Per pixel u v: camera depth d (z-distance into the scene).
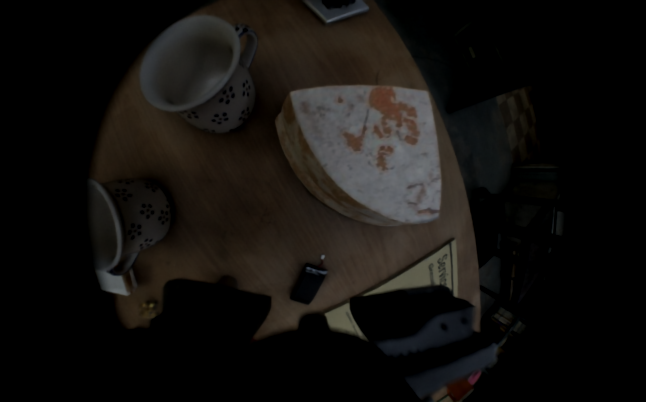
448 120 1.145
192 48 0.101
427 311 0.054
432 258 0.255
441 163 0.239
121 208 0.095
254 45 0.127
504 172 1.413
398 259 0.246
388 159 0.135
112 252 0.105
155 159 0.156
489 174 1.344
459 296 0.305
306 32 0.170
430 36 1.011
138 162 0.150
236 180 0.183
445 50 1.057
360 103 0.123
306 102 0.116
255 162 0.185
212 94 0.093
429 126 0.140
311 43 0.174
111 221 0.124
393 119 0.131
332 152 0.124
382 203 0.139
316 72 0.182
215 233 0.185
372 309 0.091
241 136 0.177
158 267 0.172
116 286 0.136
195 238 0.180
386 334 0.074
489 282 1.649
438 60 1.056
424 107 0.136
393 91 0.127
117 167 0.142
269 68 0.170
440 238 0.260
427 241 0.254
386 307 0.079
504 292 1.866
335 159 0.126
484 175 1.325
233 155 0.178
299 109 0.116
